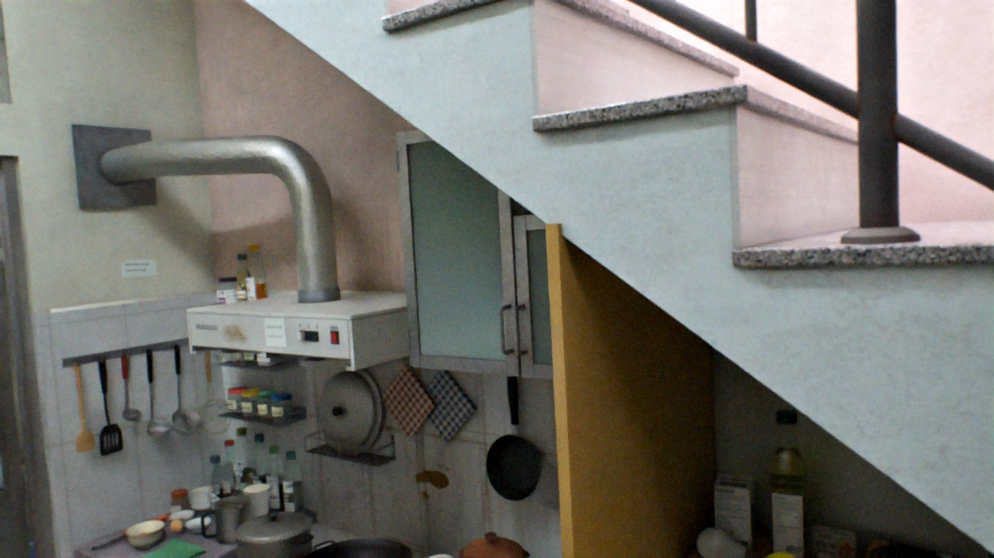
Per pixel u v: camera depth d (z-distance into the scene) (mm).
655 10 885
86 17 2494
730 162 814
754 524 1332
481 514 2193
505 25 970
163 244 2719
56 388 2403
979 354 694
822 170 1165
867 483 1284
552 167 948
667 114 851
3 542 2531
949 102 1414
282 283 2660
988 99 1378
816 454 1329
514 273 1633
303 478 2674
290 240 2611
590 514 1012
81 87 2480
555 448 2015
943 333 709
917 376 726
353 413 2383
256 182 2693
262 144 2182
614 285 1073
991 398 691
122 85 2595
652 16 1751
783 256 778
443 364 1778
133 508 2613
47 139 2393
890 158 750
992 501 699
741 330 824
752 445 1396
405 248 1816
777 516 1243
